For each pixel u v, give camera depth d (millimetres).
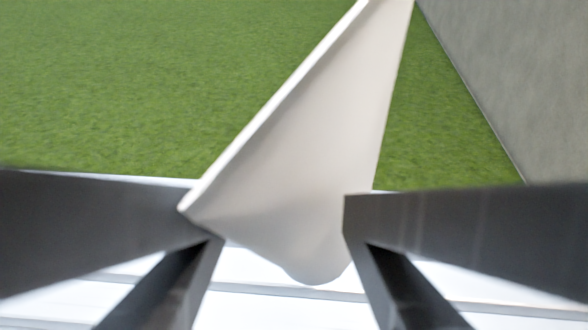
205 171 1665
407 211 63
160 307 67
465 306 277
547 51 1504
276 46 2917
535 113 1564
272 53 2799
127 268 296
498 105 1909
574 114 1317
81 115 2062
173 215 61
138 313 65
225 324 259
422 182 1604
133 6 3838
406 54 2781
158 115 2062
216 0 4031
